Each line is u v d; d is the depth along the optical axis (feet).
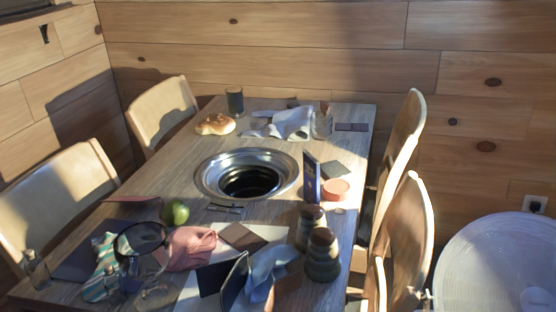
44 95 5.515
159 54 6.390
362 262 5.039
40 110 5.475
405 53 5.407
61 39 5.707
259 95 6.273
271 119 5.547
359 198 3.916
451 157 5.938
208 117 5.334
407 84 5.596
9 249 3.414
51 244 5.874
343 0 5.292
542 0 4.741
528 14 4.836
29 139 5.353
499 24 4.959
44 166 3.948
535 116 5.362
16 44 5.063
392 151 5.624
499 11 4.894
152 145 5.335
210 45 6.089
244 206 3.884
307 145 4.867
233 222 3.699
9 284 5.296
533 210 5.881
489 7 4.901
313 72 5.864
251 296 2.876
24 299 3.095
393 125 5.468
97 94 6.490
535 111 5.332
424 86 5.549
